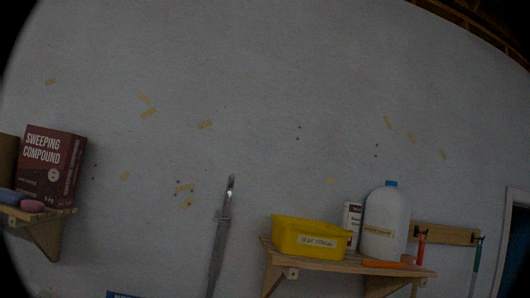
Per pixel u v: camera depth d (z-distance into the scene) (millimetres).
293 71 1001
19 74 802
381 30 1102
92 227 812
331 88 1024
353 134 1021
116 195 838
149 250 840
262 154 945
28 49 816
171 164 882
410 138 1070
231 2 984
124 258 821
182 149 894
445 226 1043
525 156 1224
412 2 1180
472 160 1130
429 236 1023
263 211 924
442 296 1030
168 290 837
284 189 947
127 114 871
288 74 996
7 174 663
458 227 1057
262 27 996
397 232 803
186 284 850
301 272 927
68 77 842
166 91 904
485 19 1513
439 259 1043
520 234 1682
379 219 840
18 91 798
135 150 865
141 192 855
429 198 1060
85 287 784
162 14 928
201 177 897
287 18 1021
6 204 557
